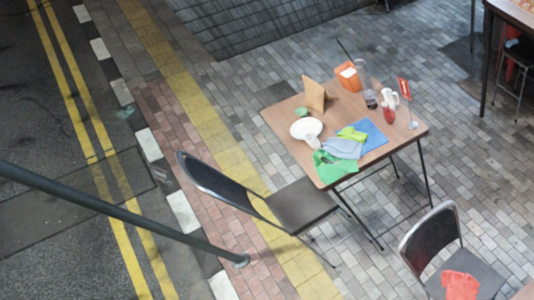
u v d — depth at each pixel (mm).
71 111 2121
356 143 990
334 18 2717
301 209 1220
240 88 2265
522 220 1773
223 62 2404
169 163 1925
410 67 2416
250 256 1637
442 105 2221
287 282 1574
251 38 2429
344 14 2745
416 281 1590
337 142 982
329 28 2648
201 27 2184
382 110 999
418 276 960
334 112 1077
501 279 1096
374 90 1097
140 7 2750
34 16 2653
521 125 2136
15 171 787
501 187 1885
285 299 1534
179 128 2068
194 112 2144
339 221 1750
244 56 2447
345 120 1059
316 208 1223
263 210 1777
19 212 1735
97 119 2089
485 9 2277
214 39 2283
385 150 998
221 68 2369
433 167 1946
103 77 2290
